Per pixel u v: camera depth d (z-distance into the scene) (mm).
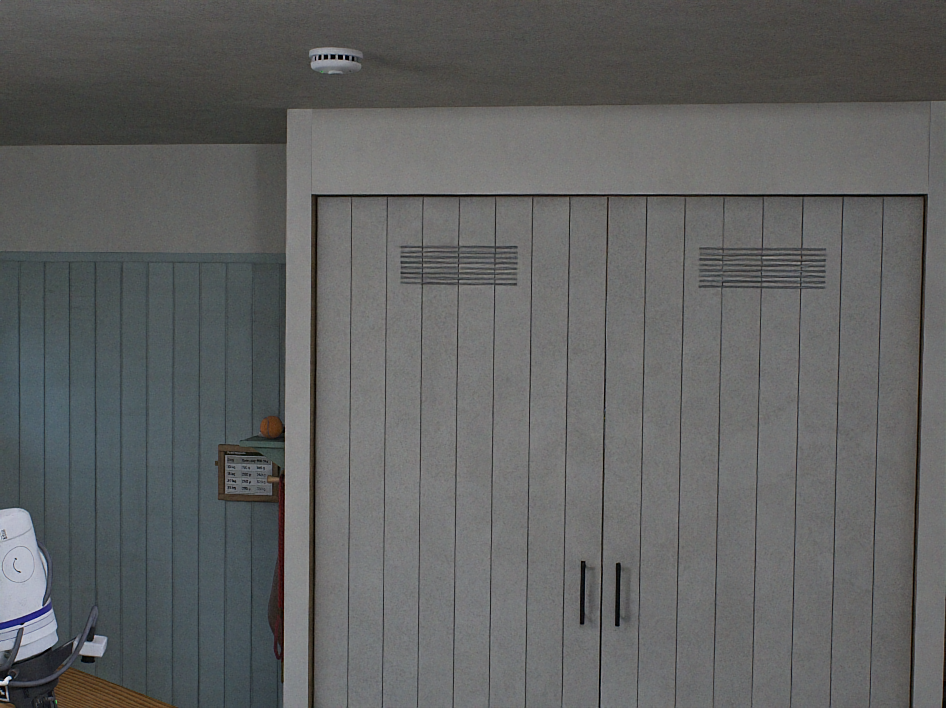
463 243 3551
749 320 3427
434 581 3606
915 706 3359
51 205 4572
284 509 3780
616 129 3428
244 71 2980
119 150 4520
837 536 3412
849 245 3375
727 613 3470
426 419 3590
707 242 3437
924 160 3298
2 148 4595
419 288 3577
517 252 3526
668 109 3403
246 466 4481
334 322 3623
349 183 3560
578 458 3521
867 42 2552
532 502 3548
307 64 2878
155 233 4510
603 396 3503
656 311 3468
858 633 3413
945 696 4570
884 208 3356
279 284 4441
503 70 2923
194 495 4527
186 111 3657
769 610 3450
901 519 3382
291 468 3624
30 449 4627
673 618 3495
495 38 2559
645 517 3497
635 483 3498
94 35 2581
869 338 3376
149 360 4535
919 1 2196
